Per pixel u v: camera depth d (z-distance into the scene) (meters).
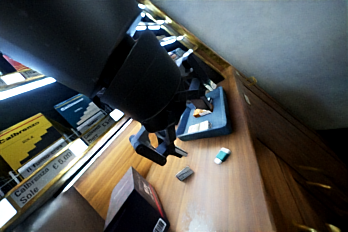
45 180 0.086
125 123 0.399
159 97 0.058
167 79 0.055
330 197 0.217
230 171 0.193
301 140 0.368
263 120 0.316
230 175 0.188
